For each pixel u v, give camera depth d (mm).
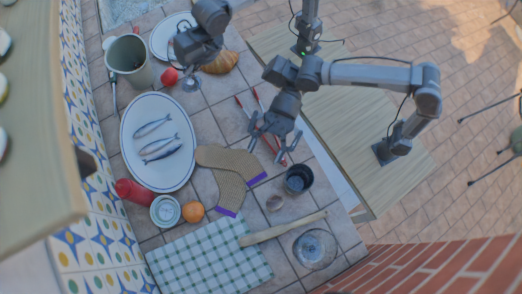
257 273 738
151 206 780
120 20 1299
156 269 725
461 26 2267
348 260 754
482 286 237
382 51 2086
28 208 220
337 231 783
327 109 935
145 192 737
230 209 798
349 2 2268
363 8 2249
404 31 2177
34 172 232
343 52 1016
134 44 841
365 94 957
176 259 748
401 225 1644
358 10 2237
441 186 1724
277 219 795
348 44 2097
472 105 1947
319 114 929
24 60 283
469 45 2181
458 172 1756
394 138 758
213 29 548
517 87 2048
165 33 1008
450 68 2064
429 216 1657
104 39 1018
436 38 2175
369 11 2239
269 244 772
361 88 964
